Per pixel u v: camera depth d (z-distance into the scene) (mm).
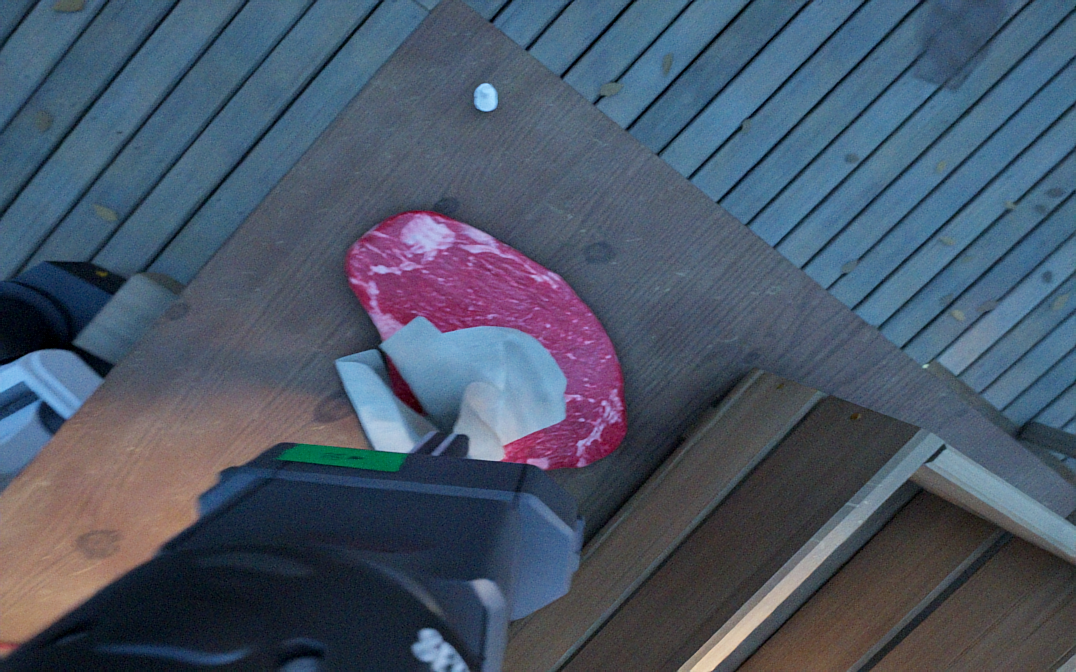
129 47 984
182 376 380
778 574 254
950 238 1217
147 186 1041
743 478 326
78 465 388
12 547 398
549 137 365
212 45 997
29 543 398
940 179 1185
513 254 366
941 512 395
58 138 1010
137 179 1037
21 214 1032
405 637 84
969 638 328
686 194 383
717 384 420
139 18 974
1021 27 1125
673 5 1053
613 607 341
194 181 1046
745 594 261
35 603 410
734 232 393
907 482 420
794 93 1113
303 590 83
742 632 257
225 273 366
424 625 89
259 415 392
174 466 395
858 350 424
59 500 393
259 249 365
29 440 758
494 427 382
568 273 388
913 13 1100
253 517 130
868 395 435
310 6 1004
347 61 1022
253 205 1067
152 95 1006
